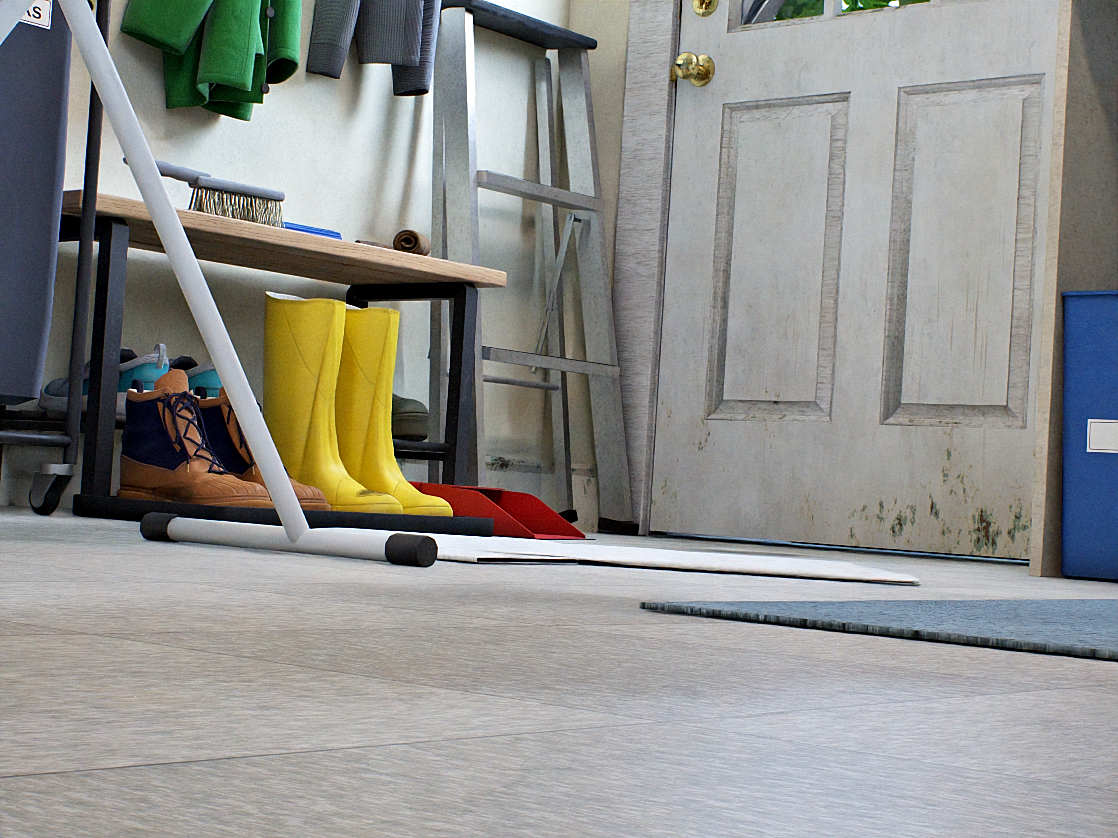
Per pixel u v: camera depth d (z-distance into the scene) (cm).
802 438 366.8
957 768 57.0
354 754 51.9
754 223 377.6
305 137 354.0
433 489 310.8
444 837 40.4
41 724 53.9
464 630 99.6
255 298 345.6
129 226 292.5
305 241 308.4
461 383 338.5
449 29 371.5
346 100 361.7
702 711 68.1
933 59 354.8
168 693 63.3
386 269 328.9
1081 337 271.0
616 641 98.7
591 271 393.2
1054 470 274.4
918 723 68.7
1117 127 288.1
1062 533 272.3
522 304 401.5
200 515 252.3
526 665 81.8
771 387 372.3
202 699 62.2
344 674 73.1
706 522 379.3
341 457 298.5
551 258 396.8
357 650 83.8
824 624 118.8
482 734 57.8
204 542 191.6
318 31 351.3
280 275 350.0
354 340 297.2
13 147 257.3
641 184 393.2
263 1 325.8
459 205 364.3
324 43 349.8
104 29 265.1
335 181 360.0
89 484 279.6
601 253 392.1
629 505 387.4
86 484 280.1
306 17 353.5
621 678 78.6
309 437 287.9
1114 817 49.2
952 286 349.3
